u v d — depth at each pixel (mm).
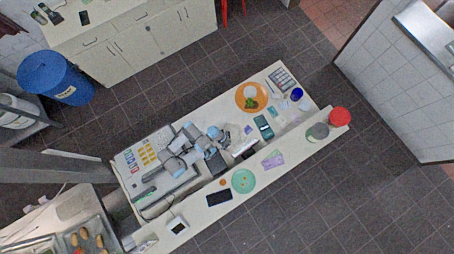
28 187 2373
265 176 1365
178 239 1269
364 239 2254
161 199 1387
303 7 3010
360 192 2375
